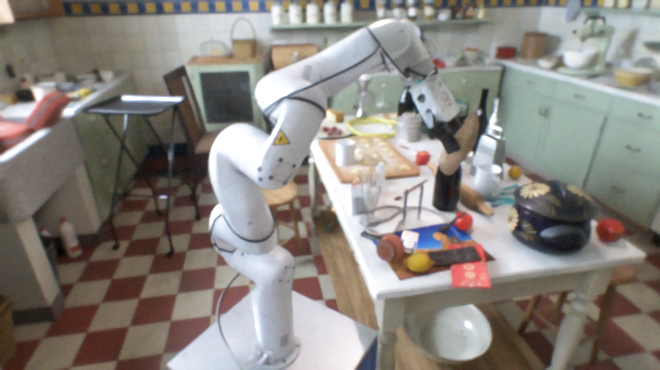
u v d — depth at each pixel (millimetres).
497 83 3660
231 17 3471
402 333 1593
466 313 1605
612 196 2642
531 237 1048
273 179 633
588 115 2755
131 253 2449
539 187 1068
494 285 1096
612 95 2580
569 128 2942
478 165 1374
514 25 3967
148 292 2122
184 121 2791
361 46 708
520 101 3459
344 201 1362
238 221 722
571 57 2941
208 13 3425
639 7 2861
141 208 2972
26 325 1917
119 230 2694
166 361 1716
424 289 967
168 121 3763
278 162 625
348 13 3424
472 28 3903
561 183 1043
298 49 3367
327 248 2138
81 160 2278
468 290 1086
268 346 915
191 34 3472
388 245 1006
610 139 2621
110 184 2770
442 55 3935
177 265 2333
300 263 2335
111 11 3289
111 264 2349
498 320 1650
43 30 3154
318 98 632
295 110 615
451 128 895
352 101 3490
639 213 2462
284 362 938
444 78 3545
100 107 2272
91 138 2521
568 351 1270
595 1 3344
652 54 2685
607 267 1116
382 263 1044
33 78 2729
